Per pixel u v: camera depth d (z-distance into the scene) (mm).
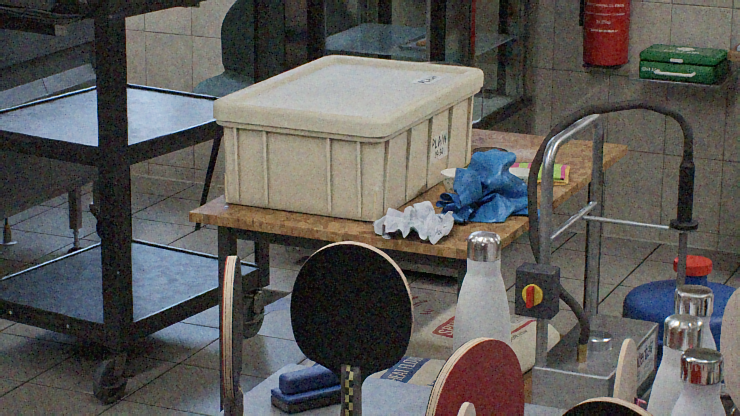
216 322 5431
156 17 6855
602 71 6194
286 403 2369
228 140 3960
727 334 2198
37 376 4994
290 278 5844
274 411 2379
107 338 4789
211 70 6814
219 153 6887
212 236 6287
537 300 3699
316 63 4351
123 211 4699
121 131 4641
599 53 6013
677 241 6232
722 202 6134
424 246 3731
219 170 6905
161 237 6269
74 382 4953
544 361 3799
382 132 3796
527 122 6118
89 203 6676
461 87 4164
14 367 5058
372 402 2412
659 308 4316
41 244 6179
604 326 4037
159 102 5220
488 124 5767
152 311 4923
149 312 4915
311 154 3885
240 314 2214
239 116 3908
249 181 3965
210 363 5100
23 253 6078
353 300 2232
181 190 6860
